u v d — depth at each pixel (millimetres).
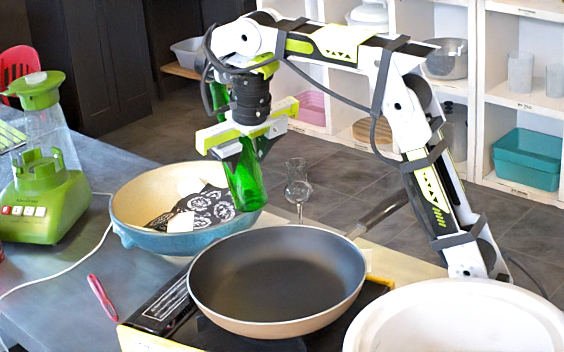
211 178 1630
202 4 4633
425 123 1036
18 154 2011
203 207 1555
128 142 4076
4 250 1559
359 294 1195
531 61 3288
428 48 1034
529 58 3289
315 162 3677
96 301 1374
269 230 1247
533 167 3162
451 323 987
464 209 1122
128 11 4050
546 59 3232
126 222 1512
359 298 1185
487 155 3312
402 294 969
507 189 3257
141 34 4148
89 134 4120
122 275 1446
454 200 1131
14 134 2138
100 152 1973
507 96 3110
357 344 892
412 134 1053
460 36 3494
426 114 1084
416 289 975
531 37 3241
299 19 1124
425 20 3499
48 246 1562
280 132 1272
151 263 1478
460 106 3496
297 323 1022
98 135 4168
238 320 1027
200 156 3841
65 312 1347
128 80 4174
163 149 3955
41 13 3898
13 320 1332
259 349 1093
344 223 3151
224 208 1529
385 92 1041
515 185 3244
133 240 1406
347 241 1190
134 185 1581
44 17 3890
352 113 3935
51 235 1533
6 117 2279
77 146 2022
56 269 1480
